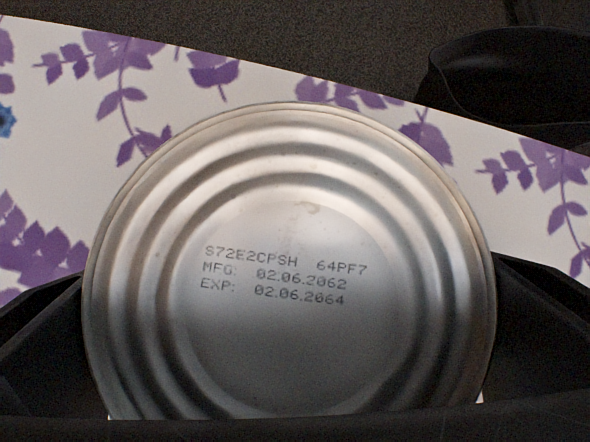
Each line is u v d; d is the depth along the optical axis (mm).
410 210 86
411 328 84
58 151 186
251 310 84
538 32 422
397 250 86
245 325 84
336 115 89
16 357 59
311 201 87
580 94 471
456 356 84
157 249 84
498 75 518
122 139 188
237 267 85
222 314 84
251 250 85
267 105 86
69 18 1066
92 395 83
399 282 85
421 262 86
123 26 1067
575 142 439
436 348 84
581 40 407
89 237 183
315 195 86
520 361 75
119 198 84
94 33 193
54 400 69
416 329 84
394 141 89
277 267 85
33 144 186
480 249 86
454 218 87
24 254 181
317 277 85
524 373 73
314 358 83
